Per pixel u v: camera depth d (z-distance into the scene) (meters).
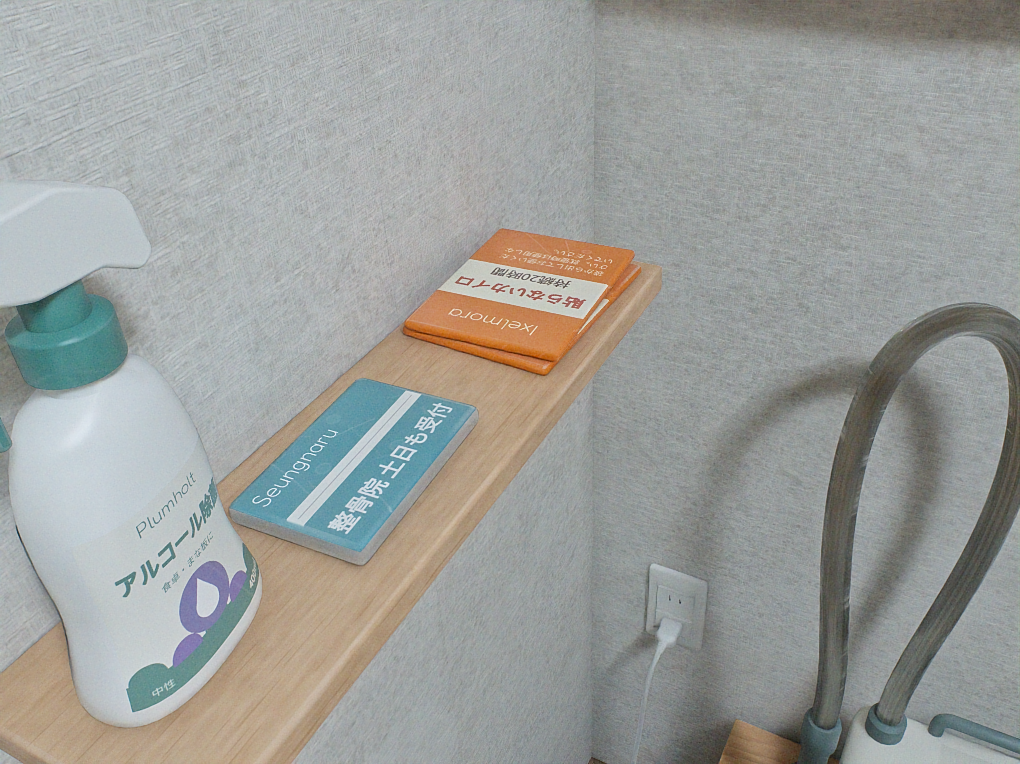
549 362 0.536
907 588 0.906
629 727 1.273
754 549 0.977
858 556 0.914
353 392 0.510
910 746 0.891
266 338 0.482
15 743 0.356
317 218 0.495
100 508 0.306
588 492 1.036
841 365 0.807
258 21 0.423
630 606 1.129
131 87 0.371
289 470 0.458
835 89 0.684
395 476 0.451
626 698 1.239
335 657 0.380
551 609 1.021
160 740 0.352
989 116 0.644
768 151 0.734
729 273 0.811
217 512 0.366
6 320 0.347
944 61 0.639
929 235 0.709
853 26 0.654
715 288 0.826
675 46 0.724
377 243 0.551
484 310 0.573
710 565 1.022
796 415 0.858
